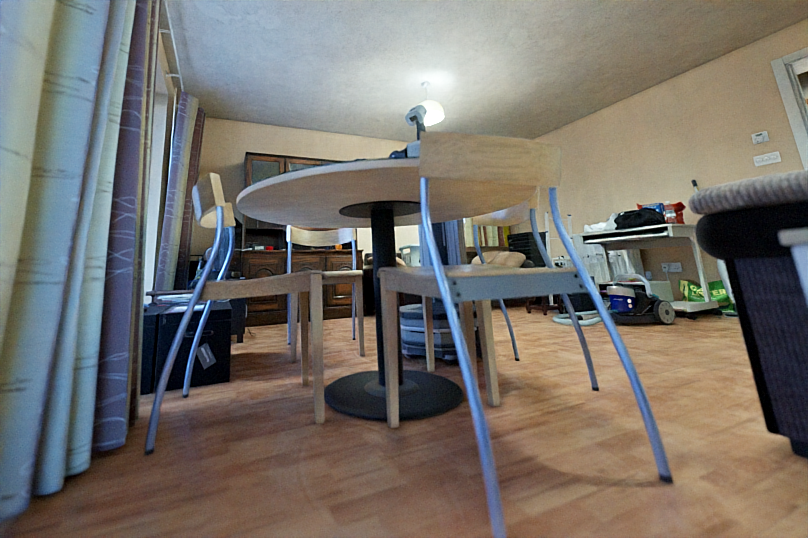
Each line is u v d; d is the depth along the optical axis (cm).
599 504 66.2
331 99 362.8
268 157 372.9
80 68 86.9
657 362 157.8
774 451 81.9
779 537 56.8
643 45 292.2
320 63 300.1
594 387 125.5
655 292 295.1
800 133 266.6
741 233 84.3
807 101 341.1
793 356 78.7
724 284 284.0
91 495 75.0
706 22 266.9
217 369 152.2
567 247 94.8
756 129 289.8
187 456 90.0
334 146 445.5
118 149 107.7
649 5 246.9
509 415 107.4
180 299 196.5
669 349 180.1
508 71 323.4
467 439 93.3
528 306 337.4
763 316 83.4
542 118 429.4
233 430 104.3
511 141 81.9
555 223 98.3
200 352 149.7
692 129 329.6
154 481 79.4
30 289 74.2
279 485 76.0
